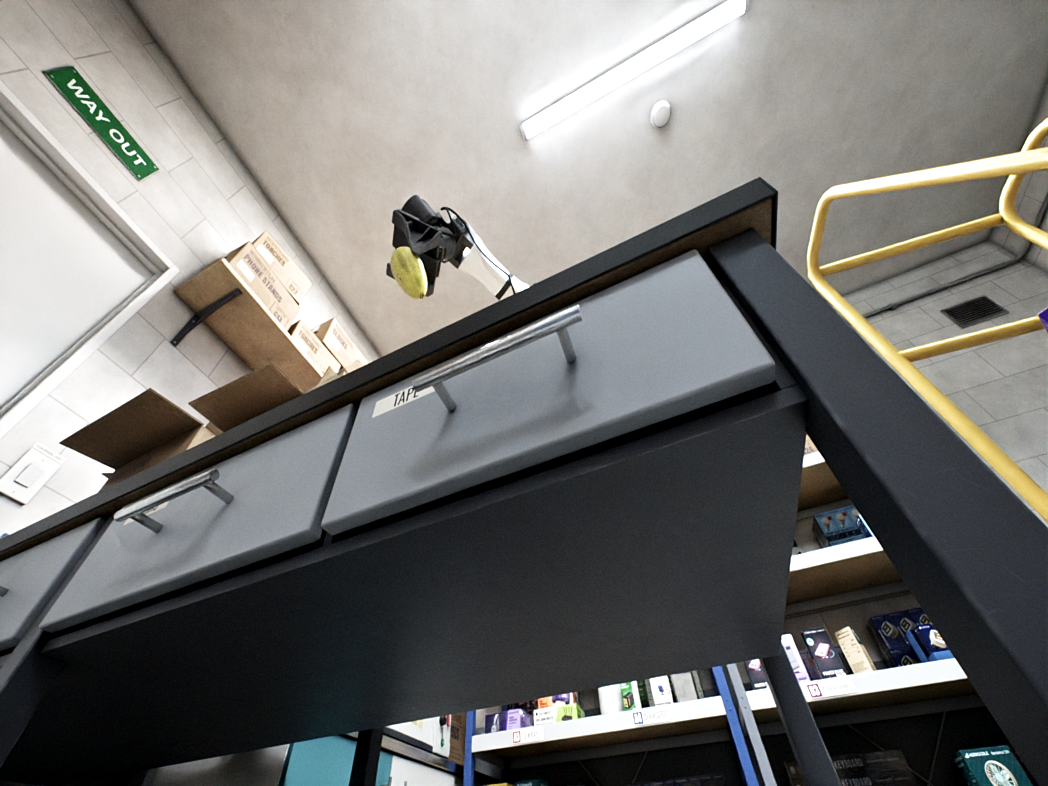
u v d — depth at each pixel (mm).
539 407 333
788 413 267
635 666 568
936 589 185
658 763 1804
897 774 1384
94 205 1523
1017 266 2456
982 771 1205
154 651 485
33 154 1409
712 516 340
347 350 2272
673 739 1820
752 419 269
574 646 514
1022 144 2297
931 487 194
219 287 1671
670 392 285
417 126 2160
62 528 628
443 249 781
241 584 394
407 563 373
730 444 284
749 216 362
